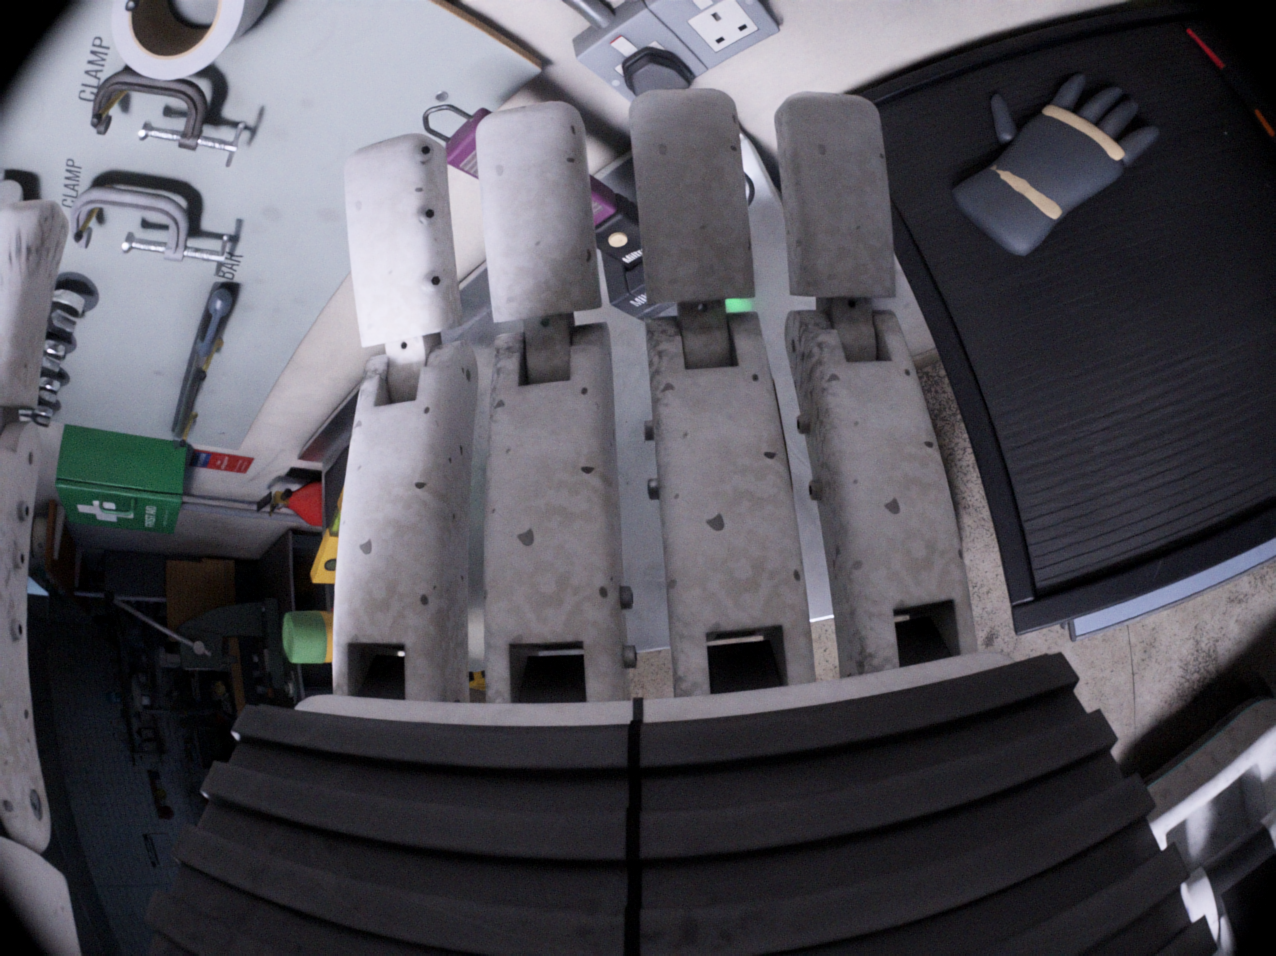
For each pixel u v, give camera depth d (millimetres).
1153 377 230
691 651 53
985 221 287
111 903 1991
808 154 56
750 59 374
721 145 56
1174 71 165
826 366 63
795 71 387
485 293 632
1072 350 271
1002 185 276
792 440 402
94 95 158
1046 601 267
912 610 60
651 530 475
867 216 59
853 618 55
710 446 60
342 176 386
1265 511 162
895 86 344
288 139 320
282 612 1458
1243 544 173
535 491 59
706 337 67
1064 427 275
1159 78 180
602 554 57
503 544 57
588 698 52
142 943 2013
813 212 59
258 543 1575
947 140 325
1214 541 190
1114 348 250
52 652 2608
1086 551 259
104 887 2028
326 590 942
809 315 67
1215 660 593
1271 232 139
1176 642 673
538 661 58
